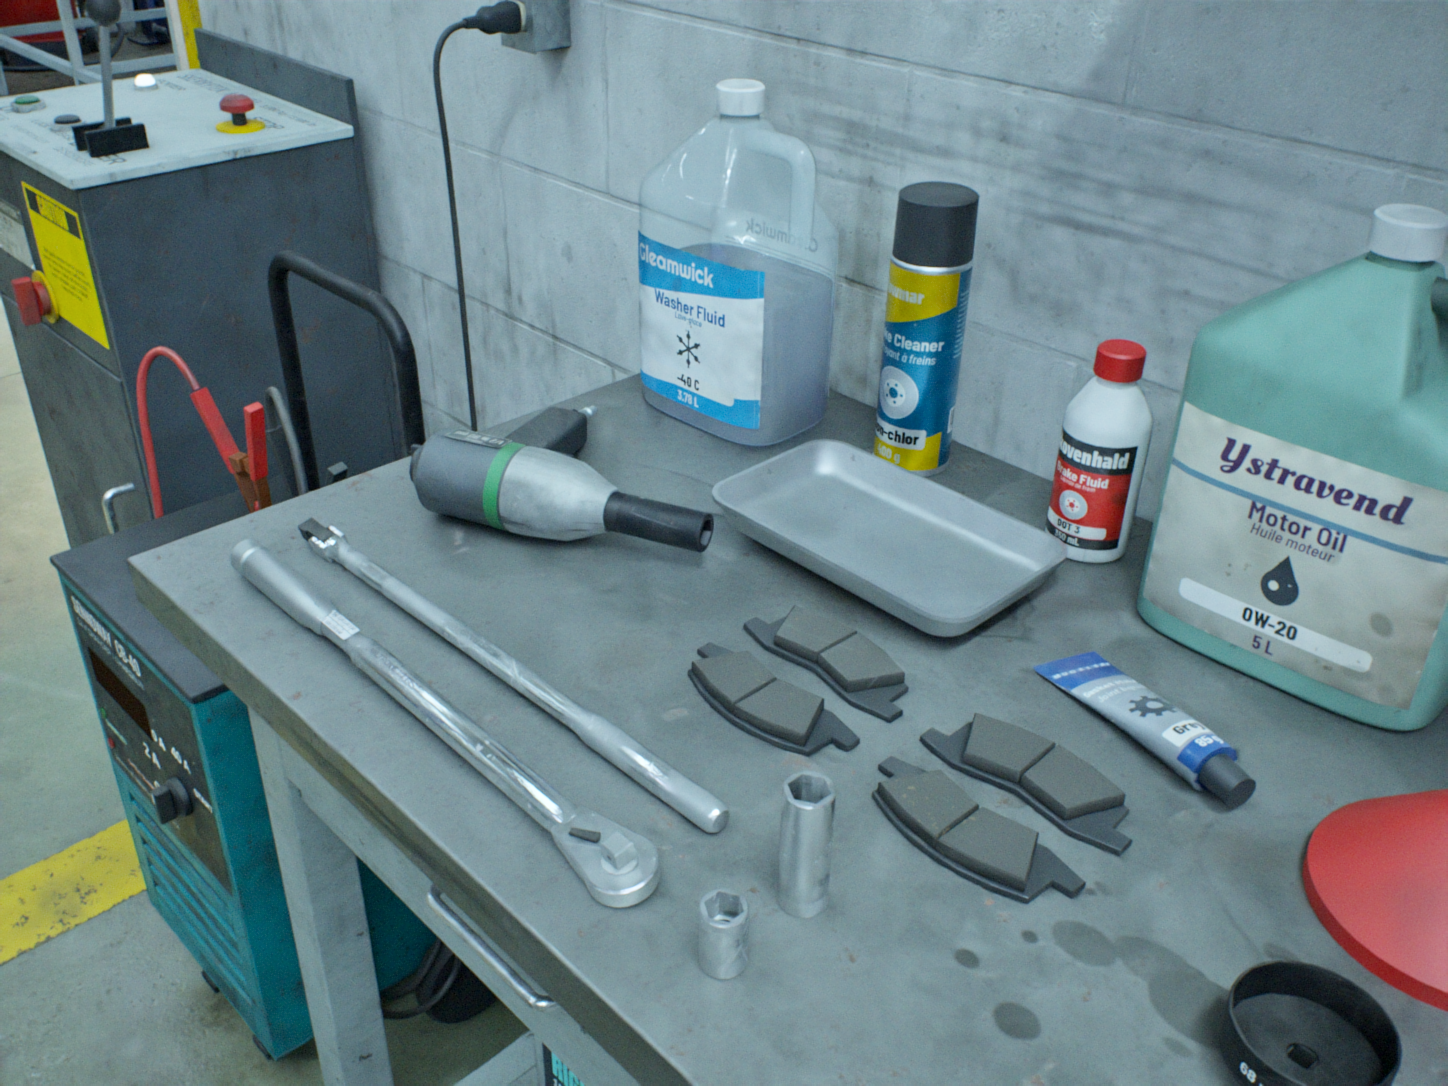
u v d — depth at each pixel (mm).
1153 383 1050
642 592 973
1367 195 887
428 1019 1735
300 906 1171
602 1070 819
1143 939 701
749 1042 643
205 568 994
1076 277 1067
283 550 1017
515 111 1528
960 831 744
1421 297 761
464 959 954
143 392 1535
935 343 1065
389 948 1635
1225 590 881
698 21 1270
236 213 1659
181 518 1577
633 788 793
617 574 993
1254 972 643
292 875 1156
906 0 1093
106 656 1485
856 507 1056
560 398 1669
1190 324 1010
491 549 1021
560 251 1559
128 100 1808
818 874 694
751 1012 657
